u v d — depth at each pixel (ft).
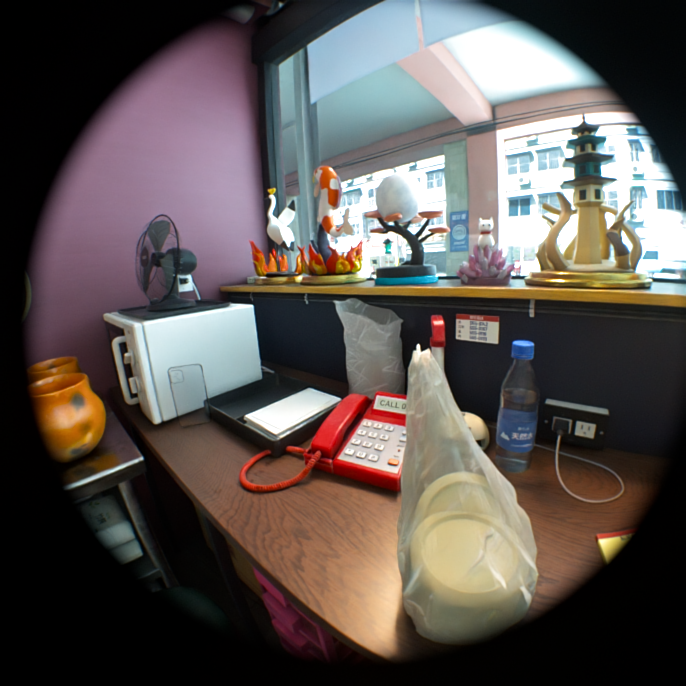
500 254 2.295
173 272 2.952
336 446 1.795
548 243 1.879
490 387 2.185
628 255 1.605
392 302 2.589
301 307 3.369
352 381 2.502
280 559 1.186
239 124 4.232
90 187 2.876
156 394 2.286
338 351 3.125
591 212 1.840
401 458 1.672
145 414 2.421
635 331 1.558
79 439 1.704
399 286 2.469
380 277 2.733
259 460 1.905
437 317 2.157
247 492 1.608
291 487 1.648
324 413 2.234
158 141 3.394
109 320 2.800
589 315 1.695
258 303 3.904
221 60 3.828
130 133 3.112
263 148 4.519
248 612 2.236
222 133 4.047
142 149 3.261
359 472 1.640
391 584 1.059
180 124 3.570
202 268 4.060
